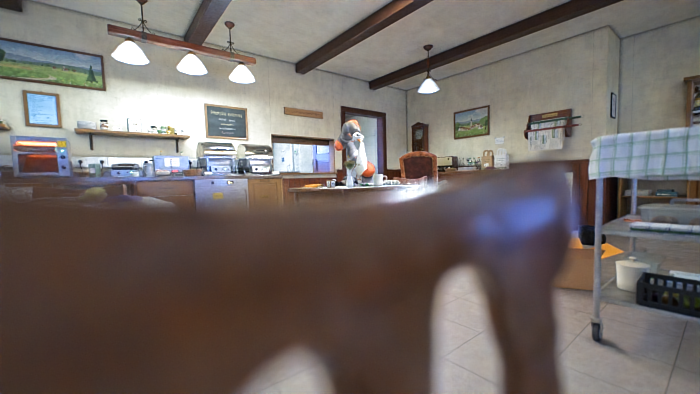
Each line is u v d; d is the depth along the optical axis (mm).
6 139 2991
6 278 54
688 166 1158
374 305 167
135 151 3638
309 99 5094
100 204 70
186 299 86
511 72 4876
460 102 5600
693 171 1141
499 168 285
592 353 1366
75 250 65
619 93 4365
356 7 3352
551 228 280
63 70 3215
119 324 70
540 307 267
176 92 3883
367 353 158
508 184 269
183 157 3669
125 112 3566
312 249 139
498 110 5073
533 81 4637
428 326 202
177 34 3841
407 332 185
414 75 5212
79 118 3318
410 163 4098
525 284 263
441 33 4014
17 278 56
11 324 54
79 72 3294
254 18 3517
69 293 63
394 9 3220
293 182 4941
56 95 3187
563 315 1740
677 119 3941
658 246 3271
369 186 2388
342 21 3639
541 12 3563
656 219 1442
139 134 3481
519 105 4814
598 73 4028
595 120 4083
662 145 1200
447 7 3403
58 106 3199
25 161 2951
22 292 56
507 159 4843
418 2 3046
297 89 4949
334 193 2187
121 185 76
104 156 3460
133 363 72
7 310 54
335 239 153
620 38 4317
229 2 2956
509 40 3963
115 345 69
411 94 6471
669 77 3973
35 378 56
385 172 6234
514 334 254
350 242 162
